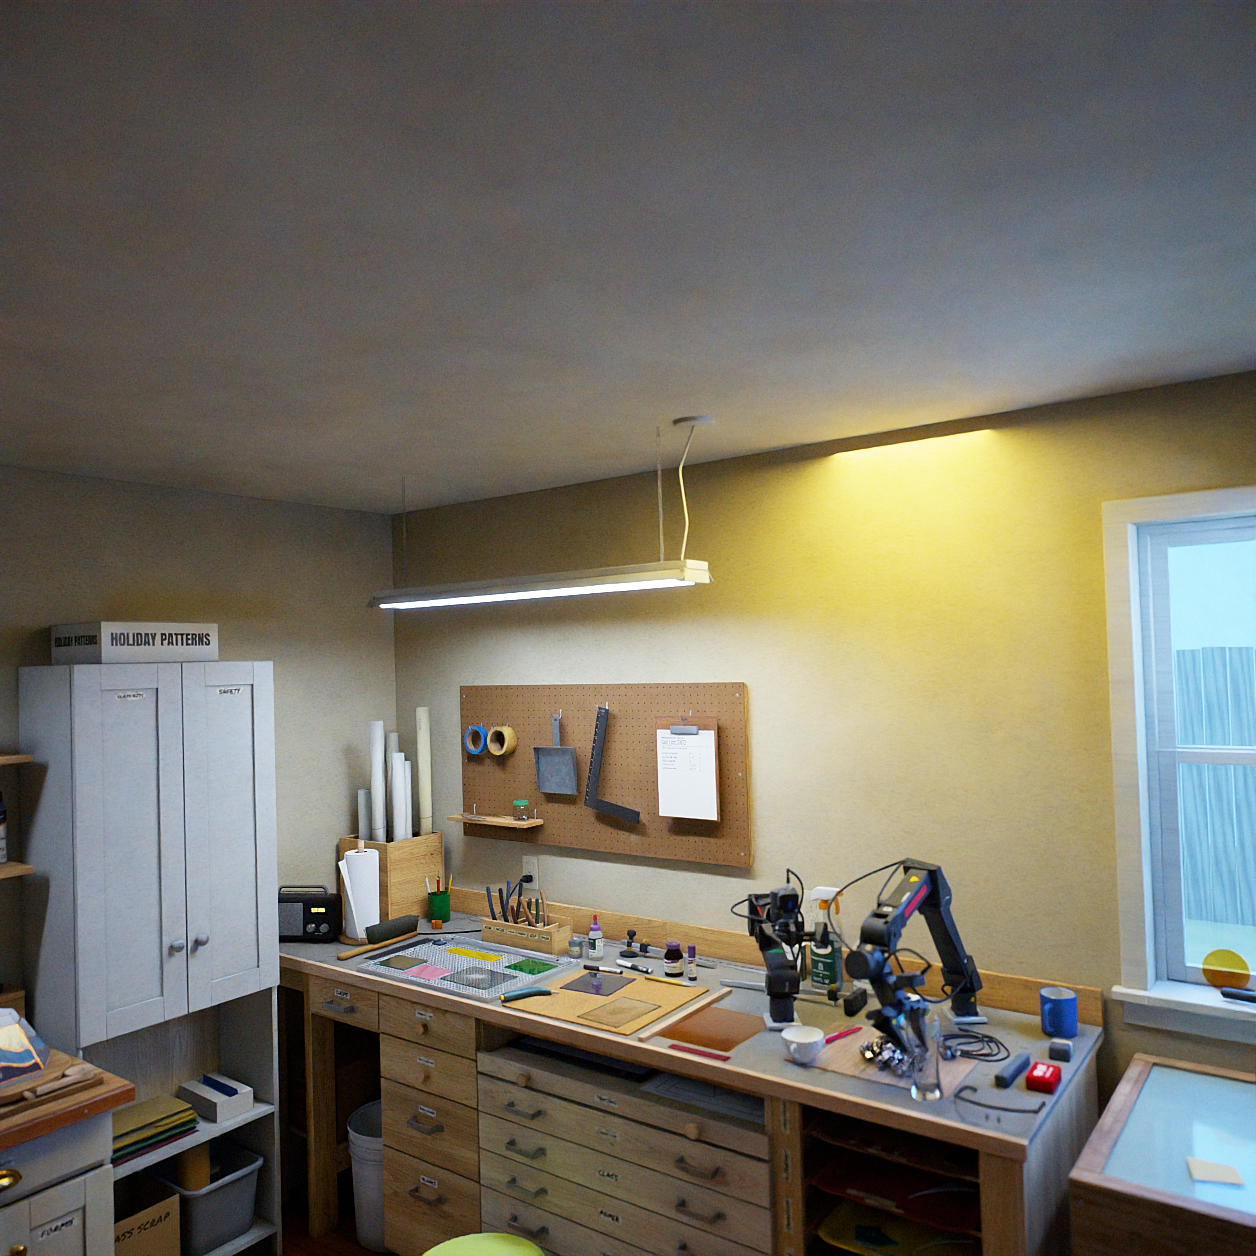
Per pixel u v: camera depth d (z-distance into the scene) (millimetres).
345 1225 3260
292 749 3583
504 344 1910
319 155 1187
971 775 2625
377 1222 3100
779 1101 2206
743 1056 2302
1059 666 2495
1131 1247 1750
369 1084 3403
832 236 1461
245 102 1072
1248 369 2245
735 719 3021
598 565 3367
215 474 3076
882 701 2770
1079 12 962
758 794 3002
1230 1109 2069
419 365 2026
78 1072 2377
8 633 2845
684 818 3083
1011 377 2251
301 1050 3451
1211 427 2300
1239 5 959
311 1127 3202
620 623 3312
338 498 3577
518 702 3549
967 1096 2061
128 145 1151
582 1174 2515
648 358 2026
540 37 976
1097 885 2442
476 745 3673
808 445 2906
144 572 3171
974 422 2622
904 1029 2437
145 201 1289
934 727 2683
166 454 2776
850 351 2021
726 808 3039
